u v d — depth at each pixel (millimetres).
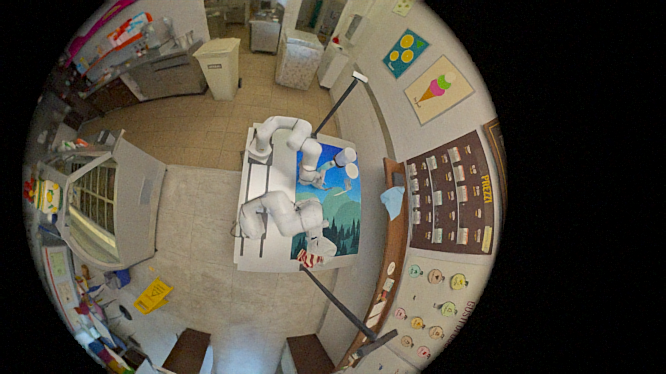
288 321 1285
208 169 1625
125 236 805
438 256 295
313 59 1365
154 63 954
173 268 1321
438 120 340
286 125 628
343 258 830
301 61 1451
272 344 1154
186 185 1560
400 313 355
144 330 881
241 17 2541
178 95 1800
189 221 1477
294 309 1338
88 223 683
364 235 1142
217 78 1383
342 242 854
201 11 636
